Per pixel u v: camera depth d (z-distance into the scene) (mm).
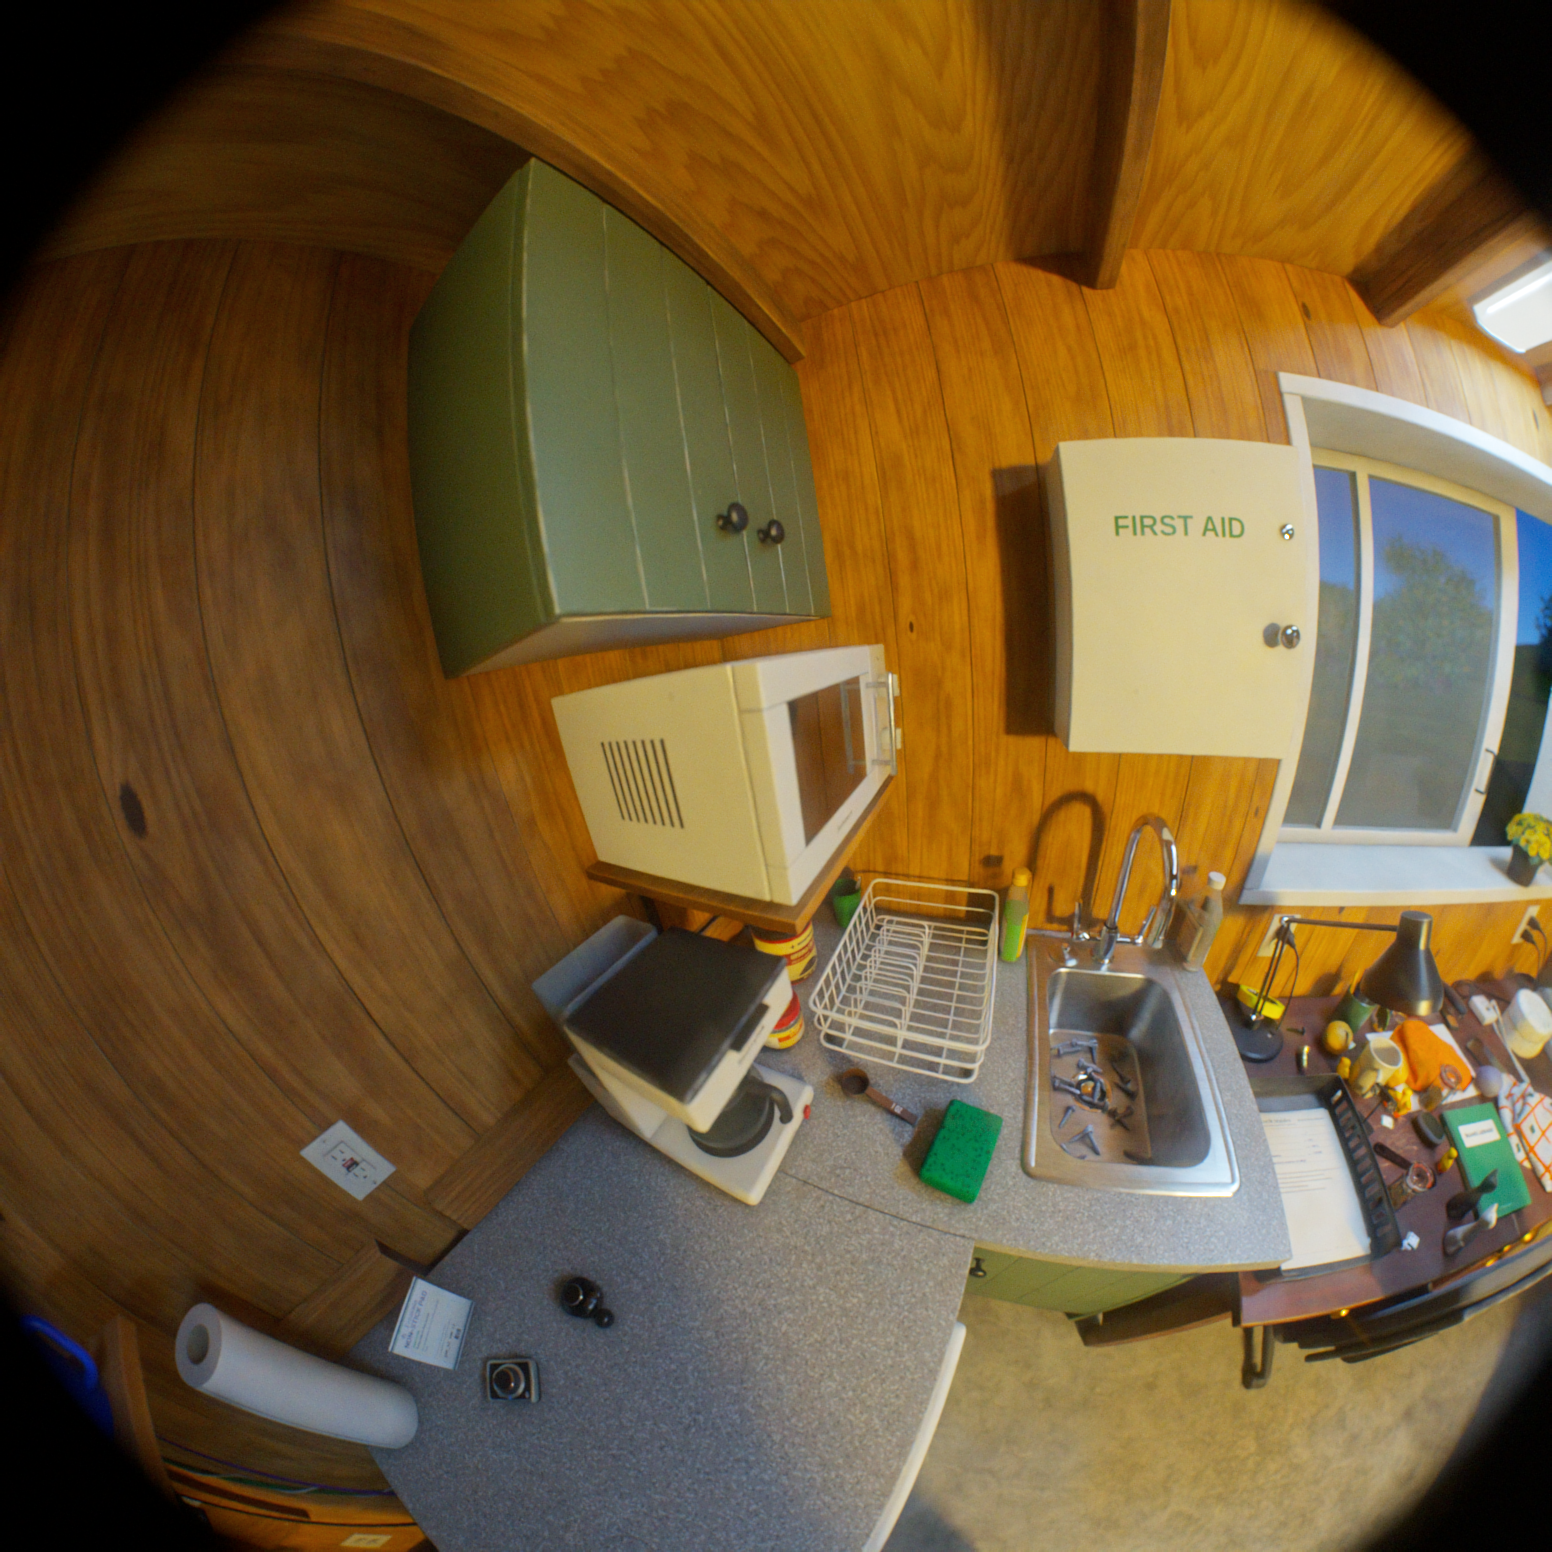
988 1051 549
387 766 336
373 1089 281
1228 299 195
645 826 483
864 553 673
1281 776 449
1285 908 498
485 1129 398
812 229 304
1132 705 455
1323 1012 436
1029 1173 358
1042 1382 340
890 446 573
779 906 441
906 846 865
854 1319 247
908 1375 182
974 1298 596
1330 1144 232
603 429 256
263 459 146
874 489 617
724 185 215
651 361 281
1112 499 371
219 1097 122
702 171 188
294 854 244
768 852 402
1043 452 473
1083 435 433
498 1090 429
